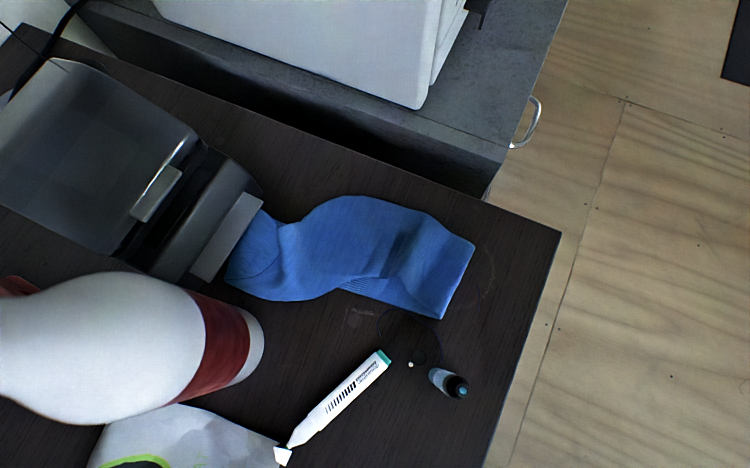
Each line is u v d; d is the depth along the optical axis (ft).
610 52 4.344
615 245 3.717
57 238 1.319
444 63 1.564
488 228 1.295
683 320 3.507
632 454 3.213
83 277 0.649
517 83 1.530
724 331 3.472
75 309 0.554
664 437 3.243
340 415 1.143
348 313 1.226
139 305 0.637
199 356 0.759
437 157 1.589
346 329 1.212
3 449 1.136
